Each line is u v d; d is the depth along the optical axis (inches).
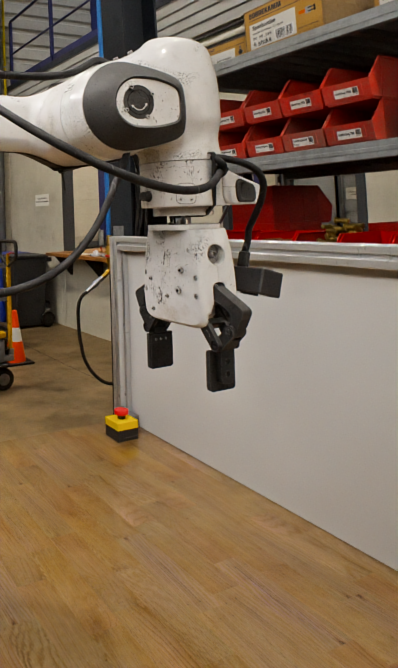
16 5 352.83
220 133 81.01
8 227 339.69
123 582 36.21
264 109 71.23
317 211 84.68
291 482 43.97
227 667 28.59
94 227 19.75
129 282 66.63
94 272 251.60
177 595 34.63
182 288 21.72
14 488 50.23
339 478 39.89
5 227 333.40
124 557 39.02
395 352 36.20
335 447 40.30
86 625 32.31
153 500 47.02
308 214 83.83
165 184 16.54
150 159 22.42
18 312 271.59
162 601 34.14
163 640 30.80
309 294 42.80
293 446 43.89
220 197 21.84
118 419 61.26
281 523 42.28
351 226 64.82
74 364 203.11
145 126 20.15
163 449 57.54
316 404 41.97
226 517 43.65
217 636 30.88
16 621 32.86
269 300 46.59
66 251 274.75
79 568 37.96
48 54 359.00
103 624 32.33
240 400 49.51
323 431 41.31
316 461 41.81
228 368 20.57
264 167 70.39
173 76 21.50
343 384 39.83
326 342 41.27
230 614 32.62
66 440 61.08
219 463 51.83
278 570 36.54
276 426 45.58
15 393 171.15
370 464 37.65
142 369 63.93
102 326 245.02
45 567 38.21
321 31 62.36
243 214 86.25
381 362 37.11
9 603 34.53
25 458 56.70
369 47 70.76
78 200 359.49
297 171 90.95
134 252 65.69
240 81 87.40
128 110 19.98
